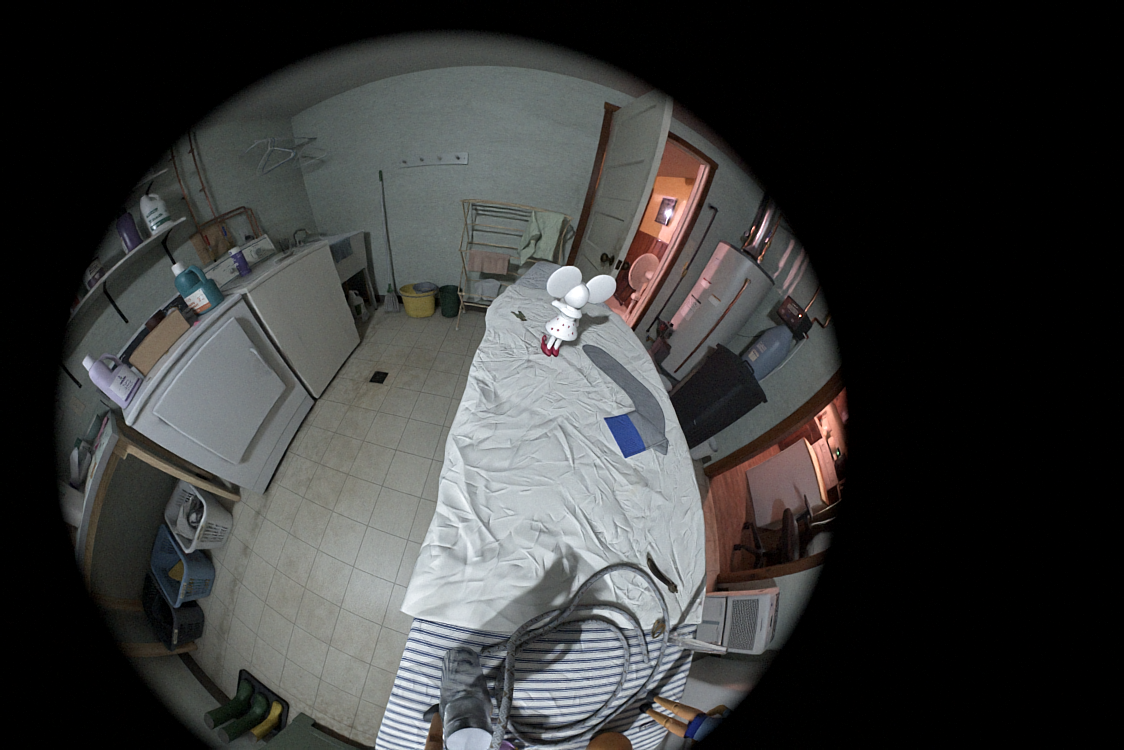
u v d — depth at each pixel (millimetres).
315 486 1087
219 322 566
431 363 1583
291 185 897
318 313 1145
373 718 458
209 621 554
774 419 470
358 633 709
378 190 1109
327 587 814
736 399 602
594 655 116
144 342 317
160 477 671
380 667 625
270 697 401
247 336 714
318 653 624
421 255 1606
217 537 783
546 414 257
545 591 155
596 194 785
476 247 1449
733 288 528
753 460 1059
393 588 838
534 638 131
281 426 1099
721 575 612
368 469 1150
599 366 307
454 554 177
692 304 896
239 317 655
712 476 1017
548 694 101
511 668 76
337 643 669
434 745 54
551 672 114
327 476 1121
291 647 614
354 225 1396
